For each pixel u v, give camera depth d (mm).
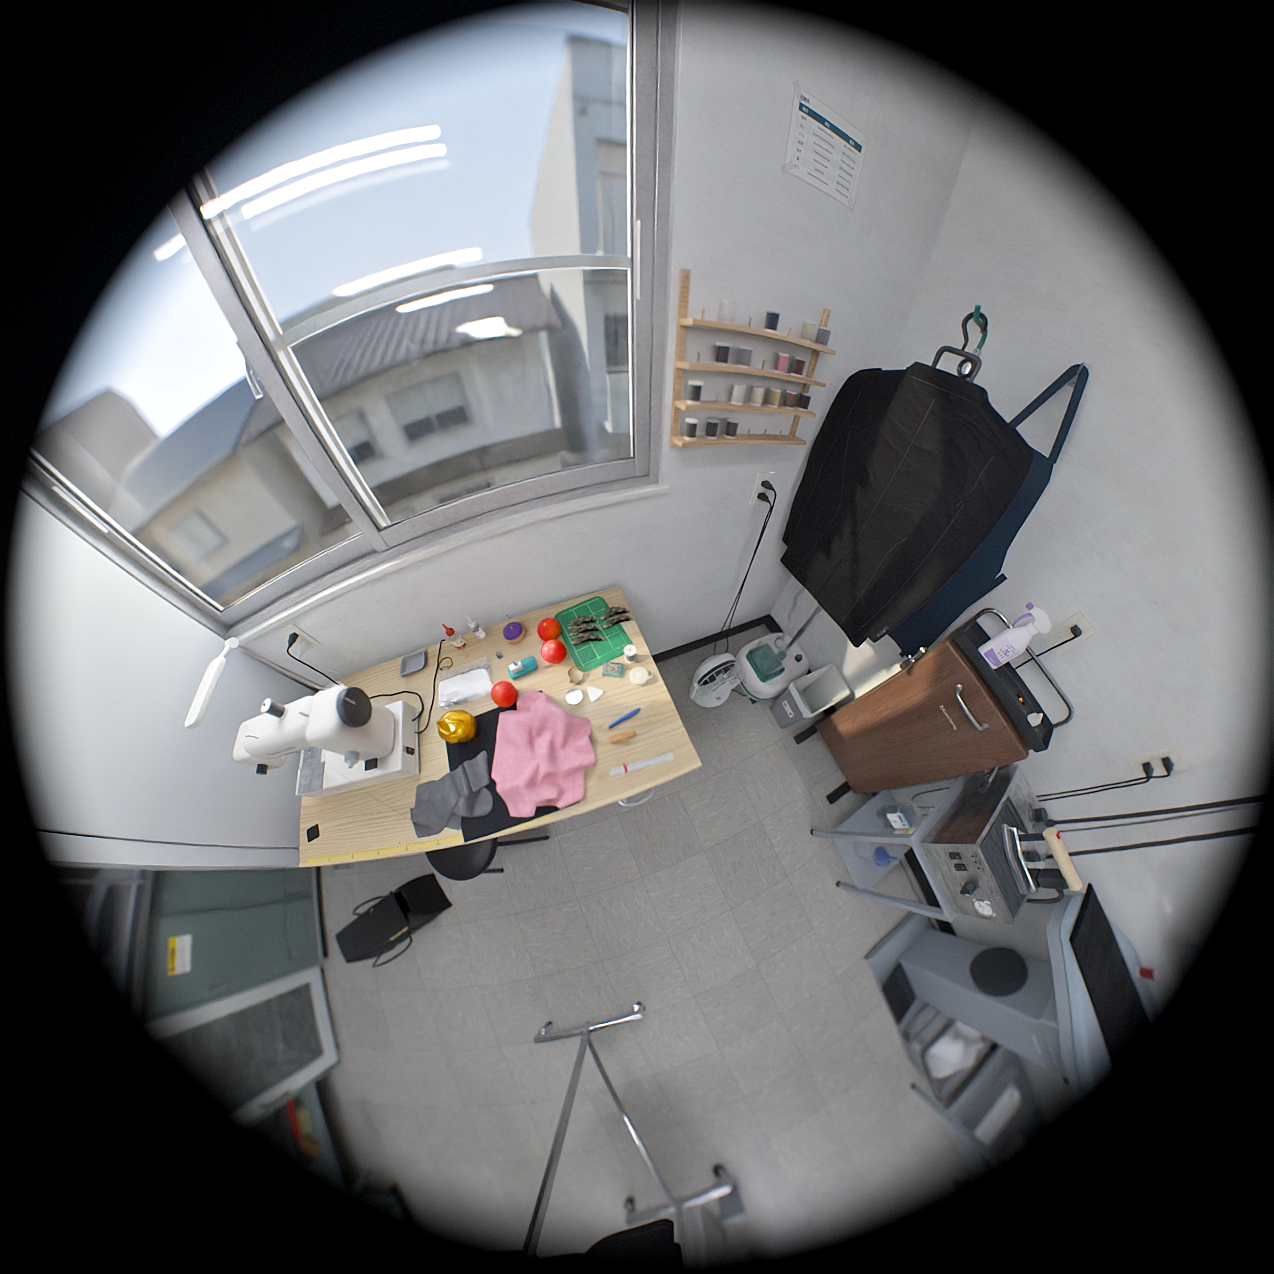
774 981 680
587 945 805
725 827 1116
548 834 1087
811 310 390
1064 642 317
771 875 973
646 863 1029
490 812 529
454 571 666
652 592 1087
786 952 754
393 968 591
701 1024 587
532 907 886
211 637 323
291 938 416
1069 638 320
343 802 480
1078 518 251
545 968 727
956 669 560
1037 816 327
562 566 815
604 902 923
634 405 534
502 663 755
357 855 413
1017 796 394
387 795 516
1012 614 470
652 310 367
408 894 694
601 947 803
